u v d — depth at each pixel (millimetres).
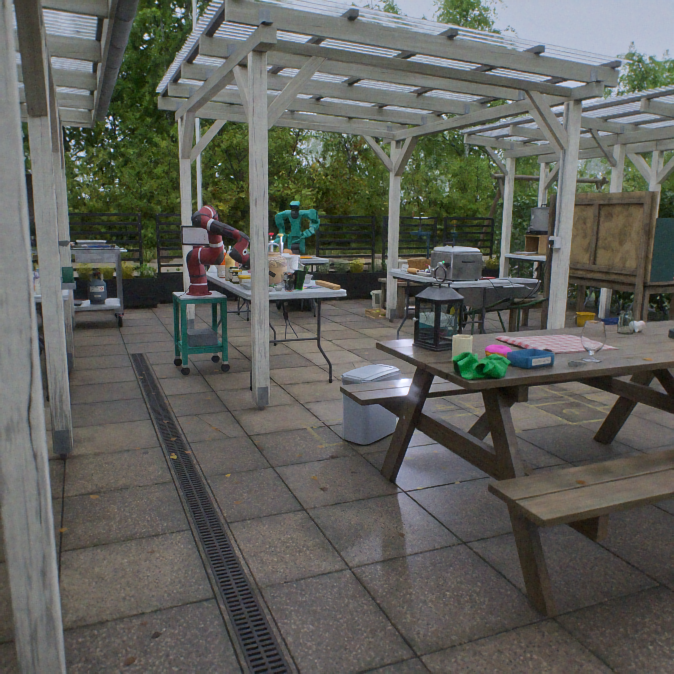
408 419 2811
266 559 2334
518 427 3842
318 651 1842
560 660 1815
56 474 3070
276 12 3525
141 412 4047
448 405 4276
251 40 3645
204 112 6355
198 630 1929
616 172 7461
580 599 2107
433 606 2062
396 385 3108
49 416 3944
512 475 2135
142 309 8419
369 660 1807
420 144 29134
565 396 4522
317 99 6136
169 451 3397
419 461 3291
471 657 1824
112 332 6763
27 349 1292
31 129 2912
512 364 2269
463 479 3070
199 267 4983
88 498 2815
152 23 23055
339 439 3602
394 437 2952
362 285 9674
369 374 3496
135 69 22709
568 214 4760
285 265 4820
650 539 2508
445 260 5330
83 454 3328
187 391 4542
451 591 2146
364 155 21724
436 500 2838
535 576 2053
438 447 3494
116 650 1834
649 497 1891
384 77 4681
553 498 1870
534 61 4226
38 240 3009
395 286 7530
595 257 5763
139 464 3207
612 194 5536
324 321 7629
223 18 3796
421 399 2723
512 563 2324
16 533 1350
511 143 9253
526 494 1896
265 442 3541
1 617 1976
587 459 3346
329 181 20420
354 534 2526
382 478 3071
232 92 5822
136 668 1762
